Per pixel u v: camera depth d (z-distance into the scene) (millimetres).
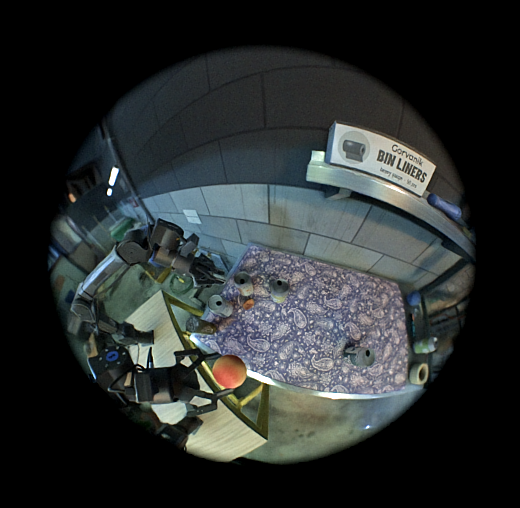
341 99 96
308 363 270
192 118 227
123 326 226
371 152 108
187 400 83
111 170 631
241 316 404
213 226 728
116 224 1518
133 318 383
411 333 211
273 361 289
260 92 140
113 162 498
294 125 204
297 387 219
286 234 546
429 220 79
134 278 1517
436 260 197
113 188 1059
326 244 489
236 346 328
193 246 242
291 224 491
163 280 1478
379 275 457
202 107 191
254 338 347
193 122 242
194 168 424
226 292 475
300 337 336
